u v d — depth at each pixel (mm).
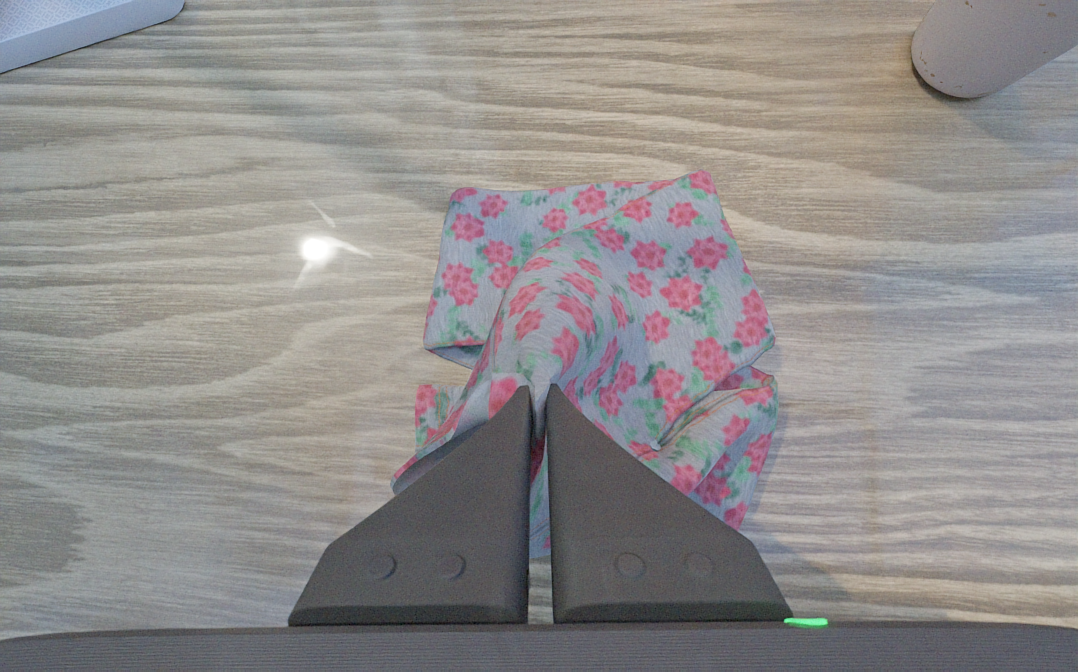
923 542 238
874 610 235
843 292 260
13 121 323
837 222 266
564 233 248
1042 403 243
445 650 52
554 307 169
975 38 232
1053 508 235
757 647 52
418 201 289
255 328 285
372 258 286
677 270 253
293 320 284
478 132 293
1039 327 249
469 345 268
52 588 270
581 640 53
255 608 259
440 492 87
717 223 252
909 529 239
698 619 65
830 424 250
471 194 270
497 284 259
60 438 284
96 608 267
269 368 280
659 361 236
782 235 267
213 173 304
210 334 287
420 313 278
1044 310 250
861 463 246
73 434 284
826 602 237
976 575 234
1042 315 250
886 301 257
